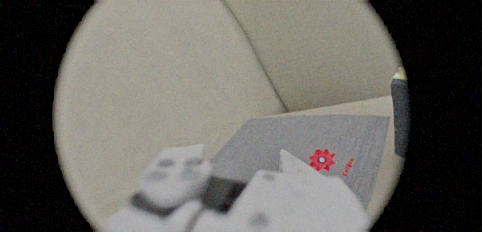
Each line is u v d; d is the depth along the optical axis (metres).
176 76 0.367
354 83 0.490
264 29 0.530
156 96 0.328
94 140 0.241
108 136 0.257
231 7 0.532
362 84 0.477
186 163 0.053
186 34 0.402
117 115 0.272
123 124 0.277
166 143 0.330
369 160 0.148
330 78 0.524
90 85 0.245
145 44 0.324
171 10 0.378
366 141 0.166
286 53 0.548
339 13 0.388
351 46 0.427
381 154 0.145
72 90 0.224
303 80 0.582
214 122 0.427
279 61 0.582
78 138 0.224
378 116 0.180
